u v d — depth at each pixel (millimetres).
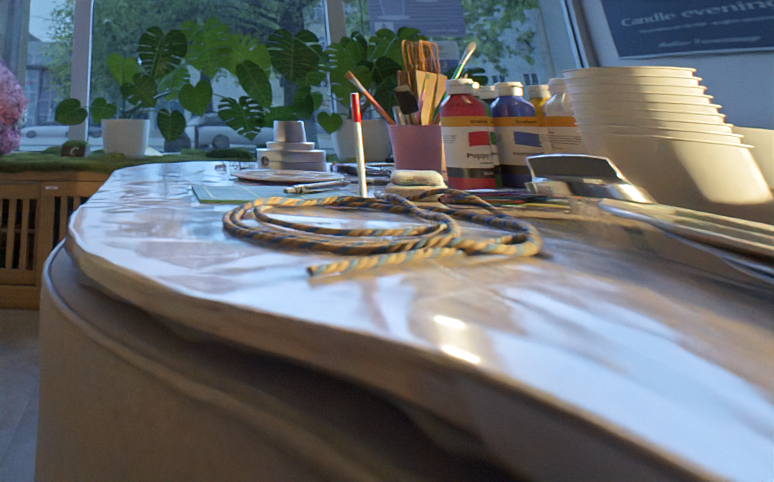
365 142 2304
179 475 198
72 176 2055
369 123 2314
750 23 2408
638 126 496
